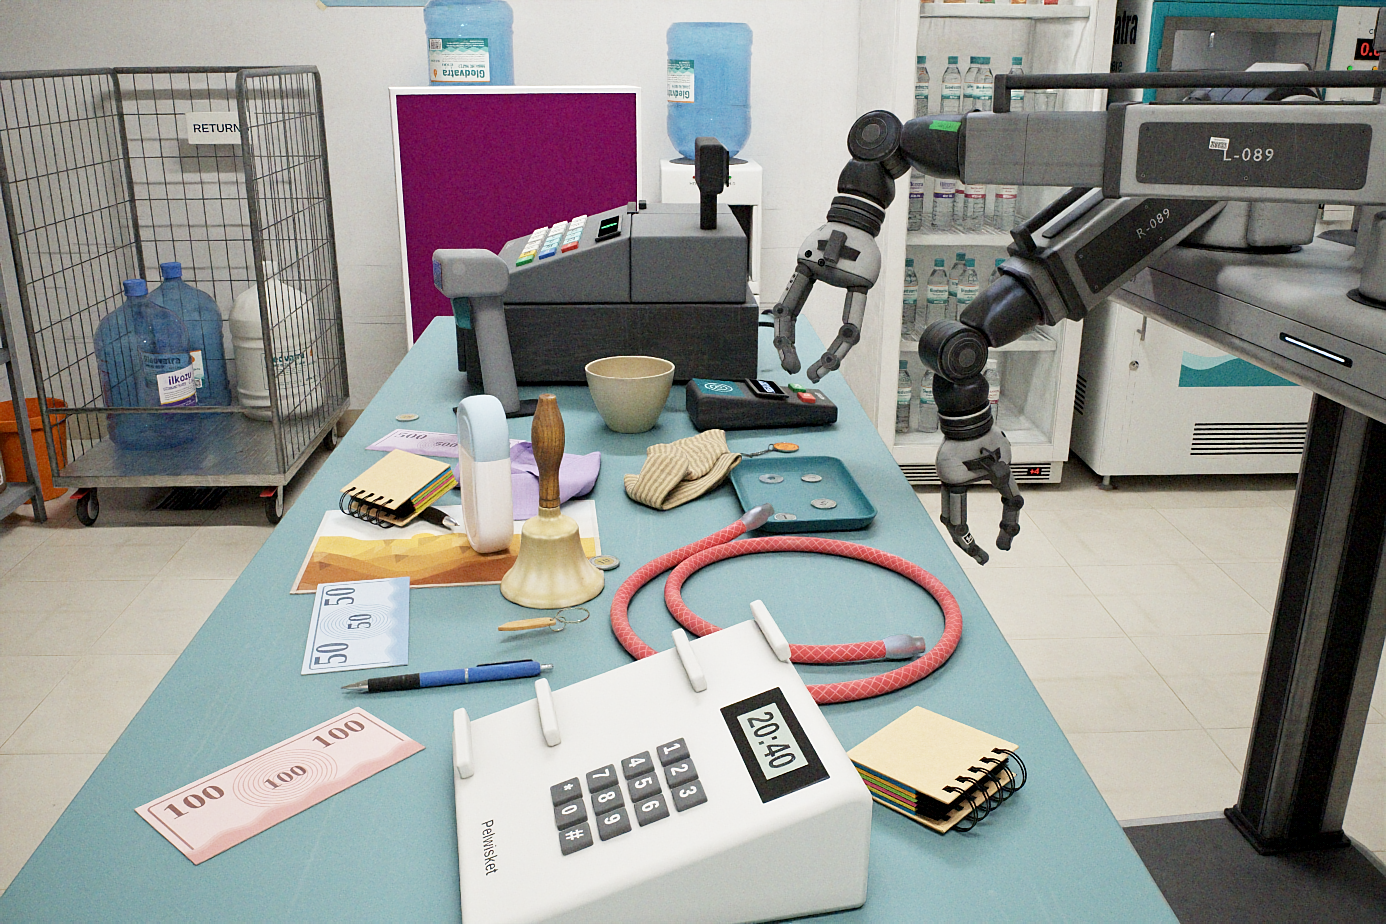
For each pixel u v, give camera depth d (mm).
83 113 3781
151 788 681
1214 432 3623
